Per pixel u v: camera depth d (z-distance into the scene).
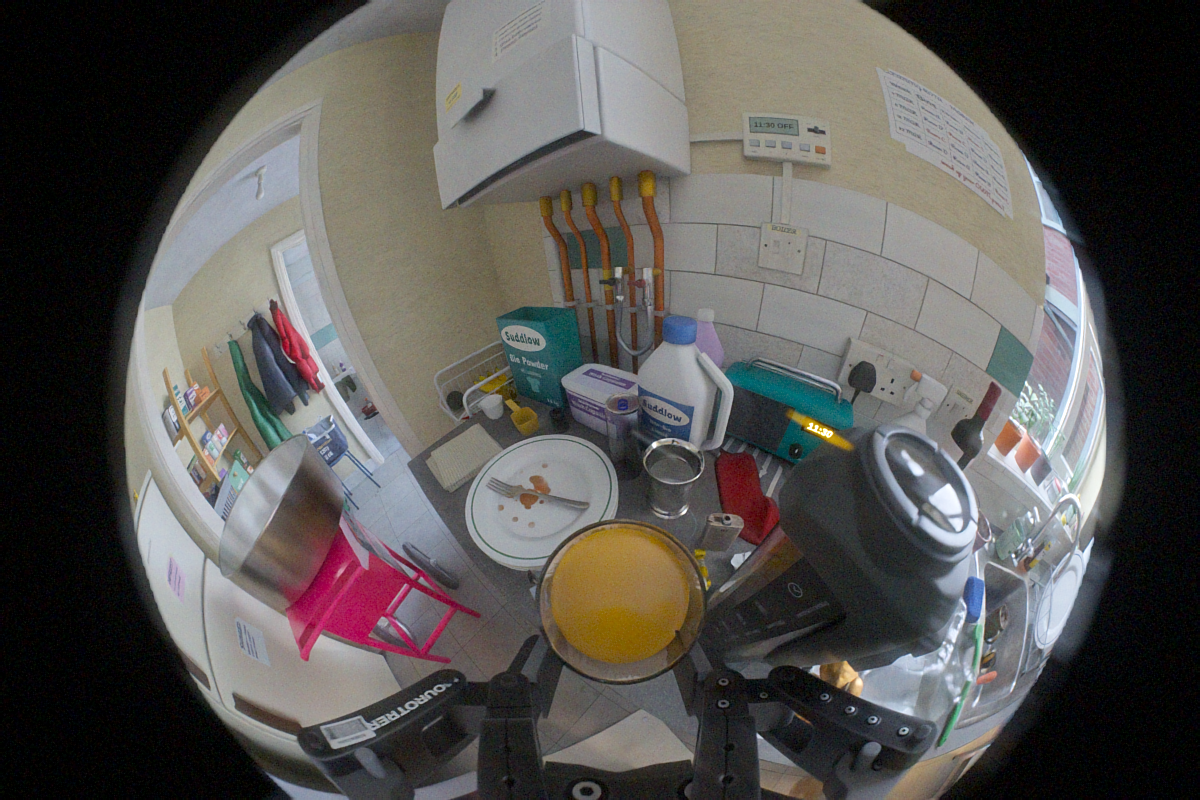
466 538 0.385
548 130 0.173
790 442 0.417
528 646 0.077
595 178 0.363
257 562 0.149
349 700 0.270
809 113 0.146
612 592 0.094
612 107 0.163
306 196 0.186
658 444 0.388
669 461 0.413
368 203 0.366
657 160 0.269
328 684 0.246
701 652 0.068
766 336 0.454
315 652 0.309
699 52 0.133
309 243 0.276
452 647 0.834
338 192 0.268
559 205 0.527
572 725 0.614
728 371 0.450
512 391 0.646
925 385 0.232
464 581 1.108
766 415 0.424
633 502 0.430
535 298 0.801
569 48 0.081
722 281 0.444
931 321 0.217
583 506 0.388
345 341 0.491
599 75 0.125
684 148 0.293
